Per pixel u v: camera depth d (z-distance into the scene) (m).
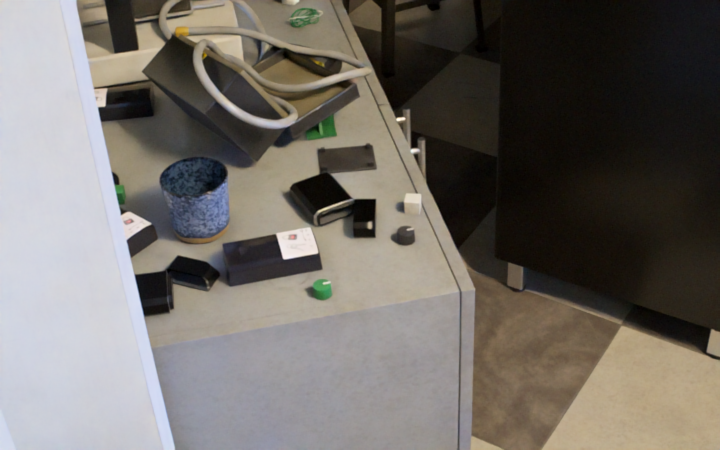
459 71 3.270
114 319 1.065
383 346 1.420
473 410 2.233
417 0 3.176
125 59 1.788
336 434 1.500
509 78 2.162
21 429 1.124
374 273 1.426
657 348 2.343
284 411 1.451
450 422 1.536
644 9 1.924
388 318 1.393
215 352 1.363
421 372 1.464
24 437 1.131
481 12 3.284
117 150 1.674
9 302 1.025
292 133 1.616
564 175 2.224
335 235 1.490
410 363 1.449
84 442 1.154
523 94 2.166
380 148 1.645
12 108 0.908
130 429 1.157
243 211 1.540
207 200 1.439
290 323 1.362
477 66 3.288
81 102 0.923
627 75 2.018
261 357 1.385
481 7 3.582
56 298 1.034
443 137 3.002
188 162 1.498
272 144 1.666
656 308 2.289
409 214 1.518
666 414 2.196
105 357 1.091
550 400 2.243
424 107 3.123
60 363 1.082
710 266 2.157
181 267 1.414
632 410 2.210
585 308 2.452
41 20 0.868
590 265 2.319
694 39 1.905
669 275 2.223
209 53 1.590
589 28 2.005
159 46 1.794
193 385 1.388
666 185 2.107
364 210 1.490
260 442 1.477
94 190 0.973
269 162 1.630
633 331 2.387
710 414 2.188
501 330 2.410
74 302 1.042
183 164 1.497
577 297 2.481
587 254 2.306
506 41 2.117
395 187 1.568
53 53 0.887
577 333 2.391
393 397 1.481
